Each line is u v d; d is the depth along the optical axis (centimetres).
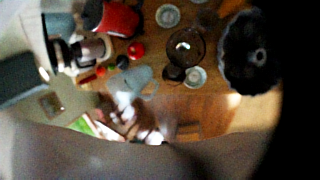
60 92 182.3
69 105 200.2
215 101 76.8
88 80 64.0
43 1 12.9
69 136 5.2
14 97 28.2
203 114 95.0
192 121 112.4
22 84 32.8
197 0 12.1
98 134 277.1
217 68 18.3
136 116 208.3
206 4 11.4
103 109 245.9
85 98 242.4
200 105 95.1
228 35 11.1
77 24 26.6
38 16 17.7
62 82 187.6
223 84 18.2
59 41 24.5
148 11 24.8
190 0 13.9
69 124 191.8
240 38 8.3
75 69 53.4
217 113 77.6
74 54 31.9
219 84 19.3
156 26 26.4
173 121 140.1
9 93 24.4
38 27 23.3
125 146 5.1
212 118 85.1
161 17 22.8
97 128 267.8
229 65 14.3
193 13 15.9
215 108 78.7
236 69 12.9
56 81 174.3
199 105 96.2
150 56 34.2
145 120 192.6
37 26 22.3
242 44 8.0
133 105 196.0
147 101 162.6
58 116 171.6
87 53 36.2
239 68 11.8
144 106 174.0
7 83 23.3
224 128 71.2
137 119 200.0
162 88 37.2
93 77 67.8
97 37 43.9
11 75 25.7
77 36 35.0
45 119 142.8
